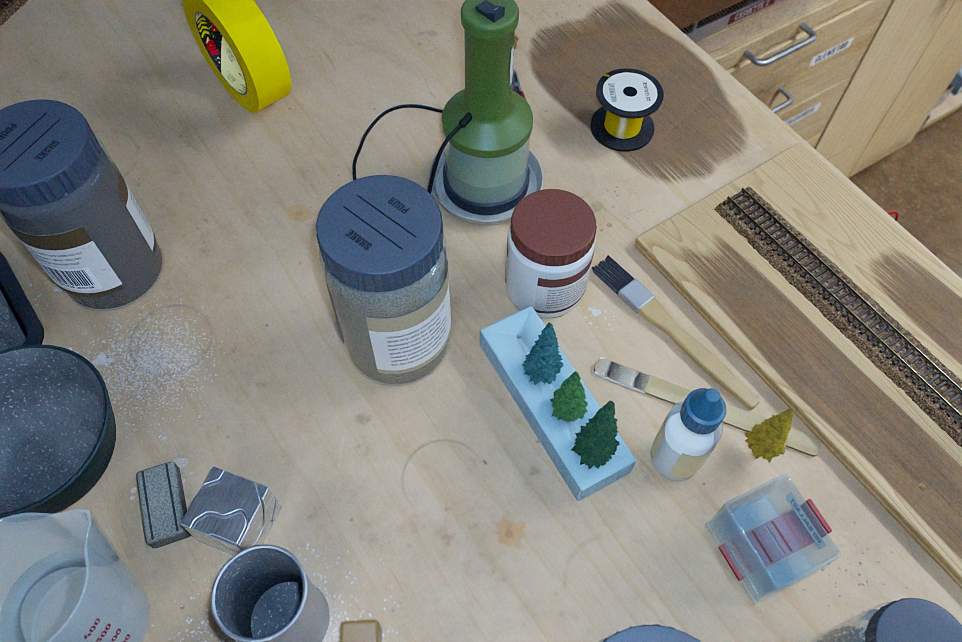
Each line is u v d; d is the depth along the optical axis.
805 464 0.604
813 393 0.621
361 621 0.324
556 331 0.660
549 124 0.779
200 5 0.700
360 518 0.579
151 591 0.551
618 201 0.731
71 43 0.829
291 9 0.860
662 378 0.640
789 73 1.378
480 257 0.697
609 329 0.662
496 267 0.692
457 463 0.601
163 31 0.840
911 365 0.629
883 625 0.444
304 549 0.567
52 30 0.838
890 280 0.676
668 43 0.839
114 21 0.847
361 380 0.635
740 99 0.799
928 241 2.018
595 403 0.599
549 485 0.593
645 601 0.552
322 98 0.793
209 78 0.805
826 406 0.615
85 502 0.582
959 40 1.713
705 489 0.593
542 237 0.599
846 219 0.708
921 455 0.596
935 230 2.036
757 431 0.579
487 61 0.592
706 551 0.570
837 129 1.702
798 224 0.705
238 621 0.504
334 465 0.599
